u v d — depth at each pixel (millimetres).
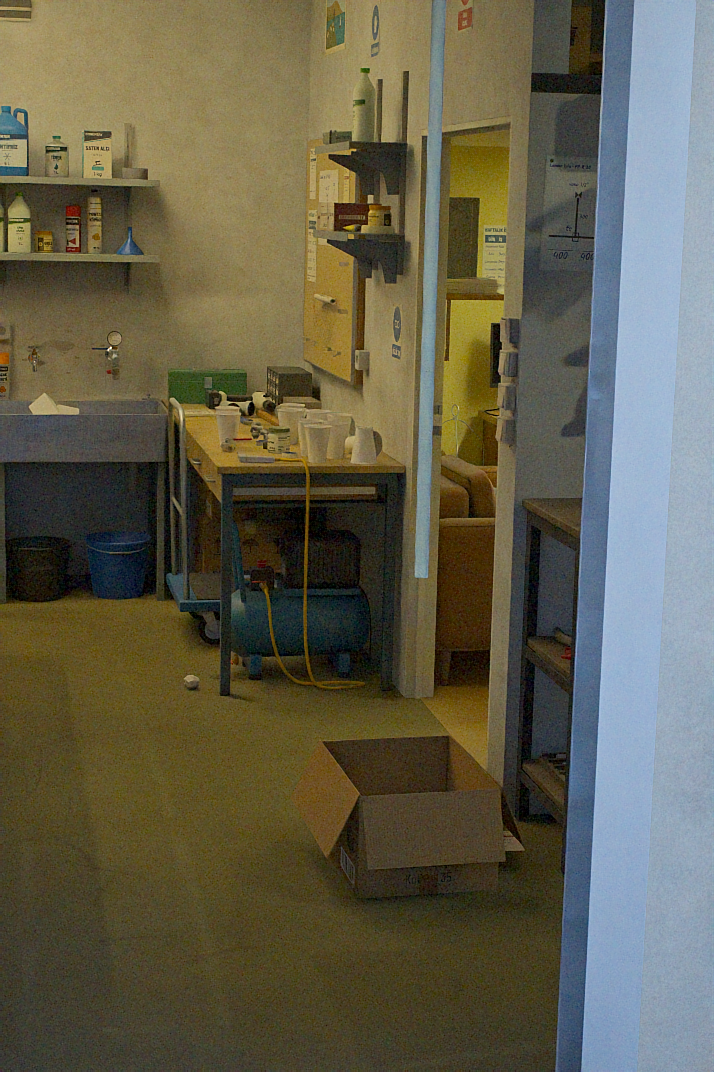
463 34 5303
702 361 1536
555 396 4809
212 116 7831
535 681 4946
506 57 4862
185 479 6690
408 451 6079
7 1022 3672
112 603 7525
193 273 7938
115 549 7533
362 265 6532
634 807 1646
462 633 6261
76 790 5128
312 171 7564
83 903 4304
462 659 6726
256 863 4592
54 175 7584
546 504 4747
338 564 6367
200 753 5500
